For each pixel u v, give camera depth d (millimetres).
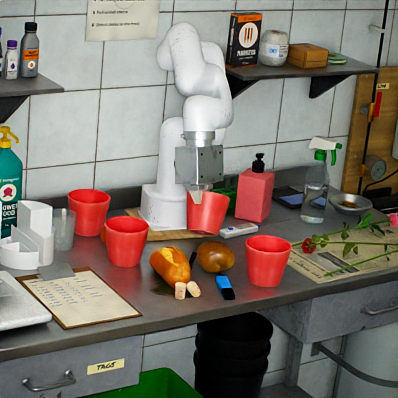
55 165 2750
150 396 3013
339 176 3327
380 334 3347
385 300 2716
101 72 2728
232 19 2772
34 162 2712
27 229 2526
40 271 2431
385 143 3362
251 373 2955
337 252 2746
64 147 2746
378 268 2672
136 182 2909
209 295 2438
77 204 2651
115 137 2821
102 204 2659
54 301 2319
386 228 2944
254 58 2841
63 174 2772
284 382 3483
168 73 2843
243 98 3011
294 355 3425
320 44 3098
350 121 3271
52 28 2607
